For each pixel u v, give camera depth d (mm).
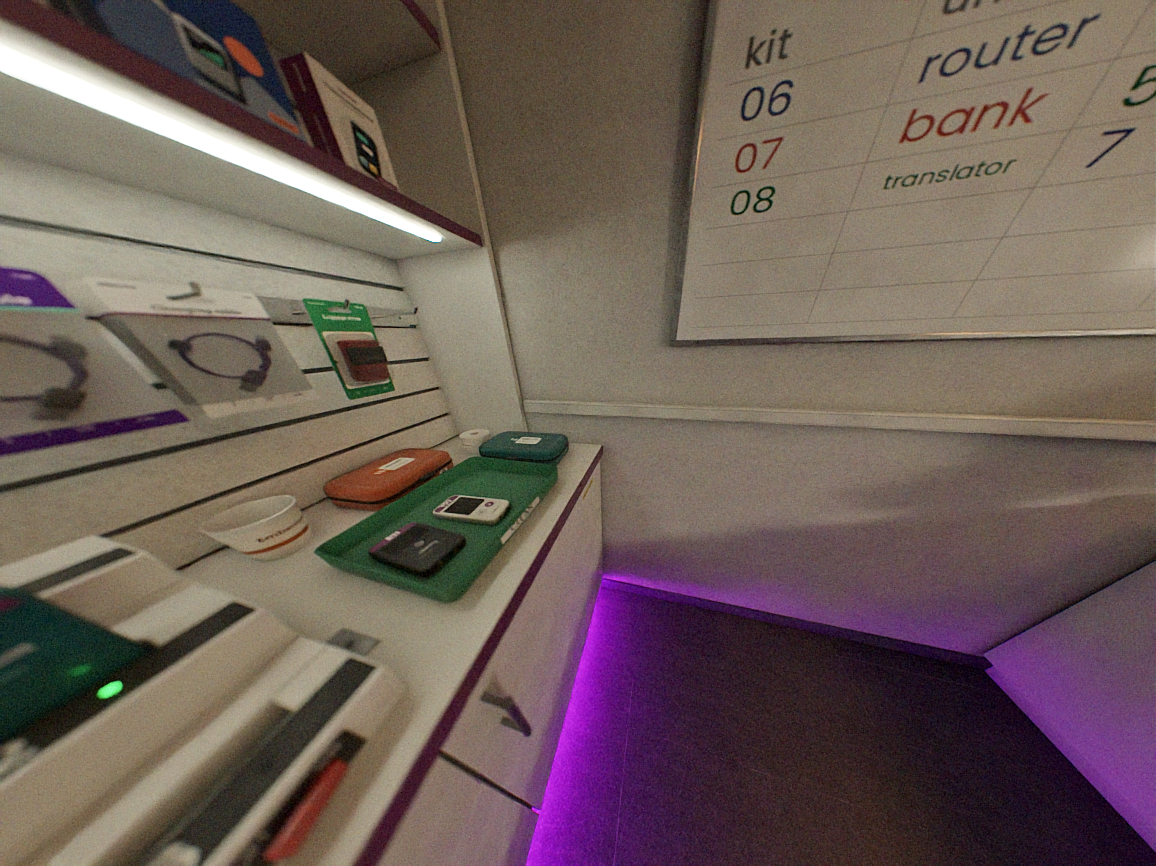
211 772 162
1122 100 285
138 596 203
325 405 478
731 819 558
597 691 766
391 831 170
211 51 229
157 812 144
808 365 497
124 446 301
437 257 545
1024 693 667
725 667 812
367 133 358
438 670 233
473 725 263
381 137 377
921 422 480
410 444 652
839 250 399
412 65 404
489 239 515
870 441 540
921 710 707
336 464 504
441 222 418
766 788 594
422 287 588
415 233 424
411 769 181
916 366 457
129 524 314
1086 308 368
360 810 164
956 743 650
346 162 337
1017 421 444
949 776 602
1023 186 329
